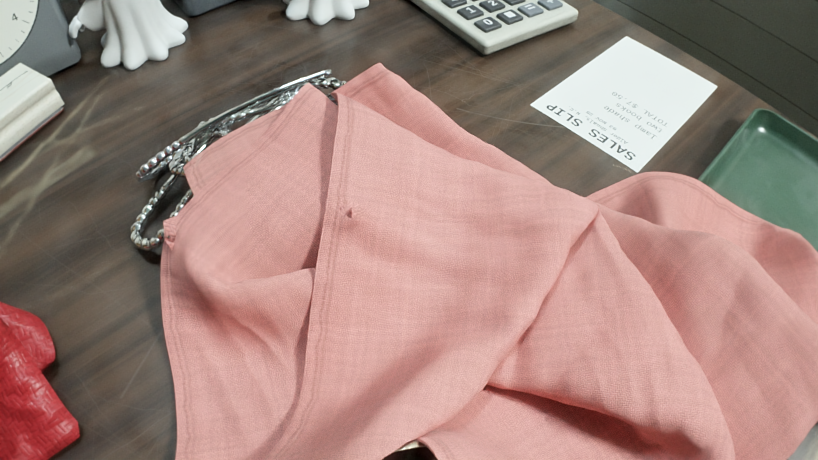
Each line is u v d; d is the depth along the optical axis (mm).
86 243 273
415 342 229
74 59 371
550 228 242
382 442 168
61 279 258
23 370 195
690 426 184
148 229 280
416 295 240
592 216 251
